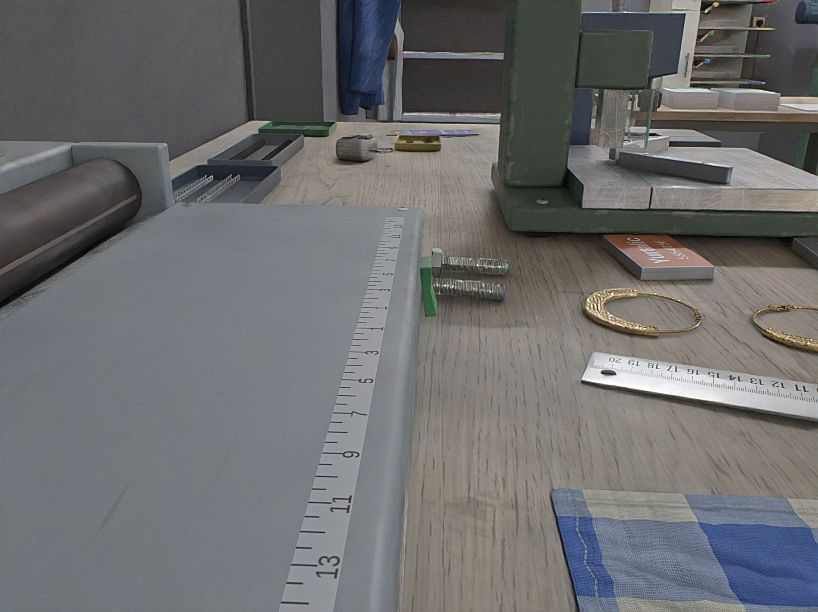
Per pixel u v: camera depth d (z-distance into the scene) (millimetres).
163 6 998
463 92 4856
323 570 140
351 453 179
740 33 4481
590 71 634
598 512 267
